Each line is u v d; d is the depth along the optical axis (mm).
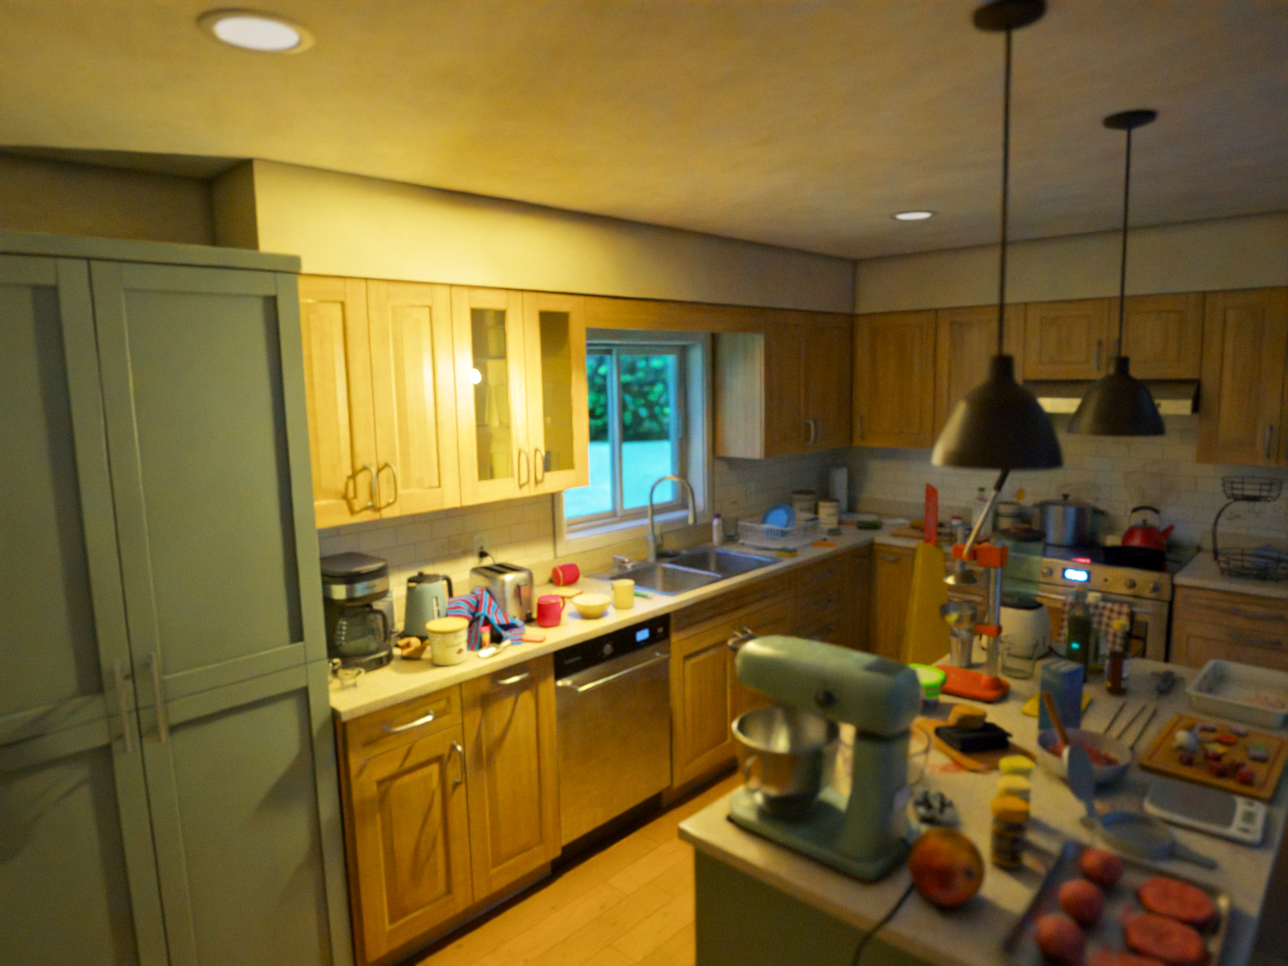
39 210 2166
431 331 2710
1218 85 1785
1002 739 1906
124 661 1862
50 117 1835
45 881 1780
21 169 2129
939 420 4412
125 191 2311
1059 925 1220
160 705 1925
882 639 4496
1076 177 2670
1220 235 3440
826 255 4412
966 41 1537
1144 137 2200
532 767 2790
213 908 2055
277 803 2159
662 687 3265
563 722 2884
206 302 1939
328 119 1925
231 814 2072
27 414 1698
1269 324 3370
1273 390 3387
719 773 3692
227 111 1843
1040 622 2513
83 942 1843
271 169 2273
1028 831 1577
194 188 2443
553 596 2956
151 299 1852
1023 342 4066
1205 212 3307
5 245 1635
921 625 3613
